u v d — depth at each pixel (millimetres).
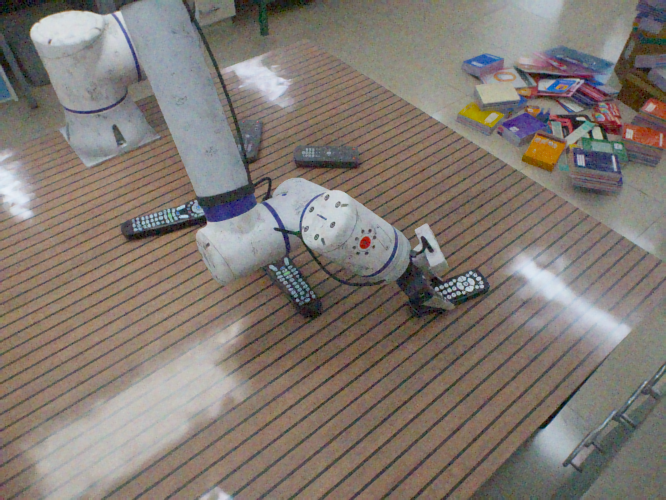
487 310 974
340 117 1390
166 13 671
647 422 811
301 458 788
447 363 898
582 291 1006
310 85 1495
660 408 827
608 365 1769
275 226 811
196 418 828
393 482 766
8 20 2929
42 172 1227
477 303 985
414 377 880
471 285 985
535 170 2460
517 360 904
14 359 895
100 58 1117
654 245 2144
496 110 2758
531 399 855
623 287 1014
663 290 1010
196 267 1037
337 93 1469
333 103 1434
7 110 2748
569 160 2315
